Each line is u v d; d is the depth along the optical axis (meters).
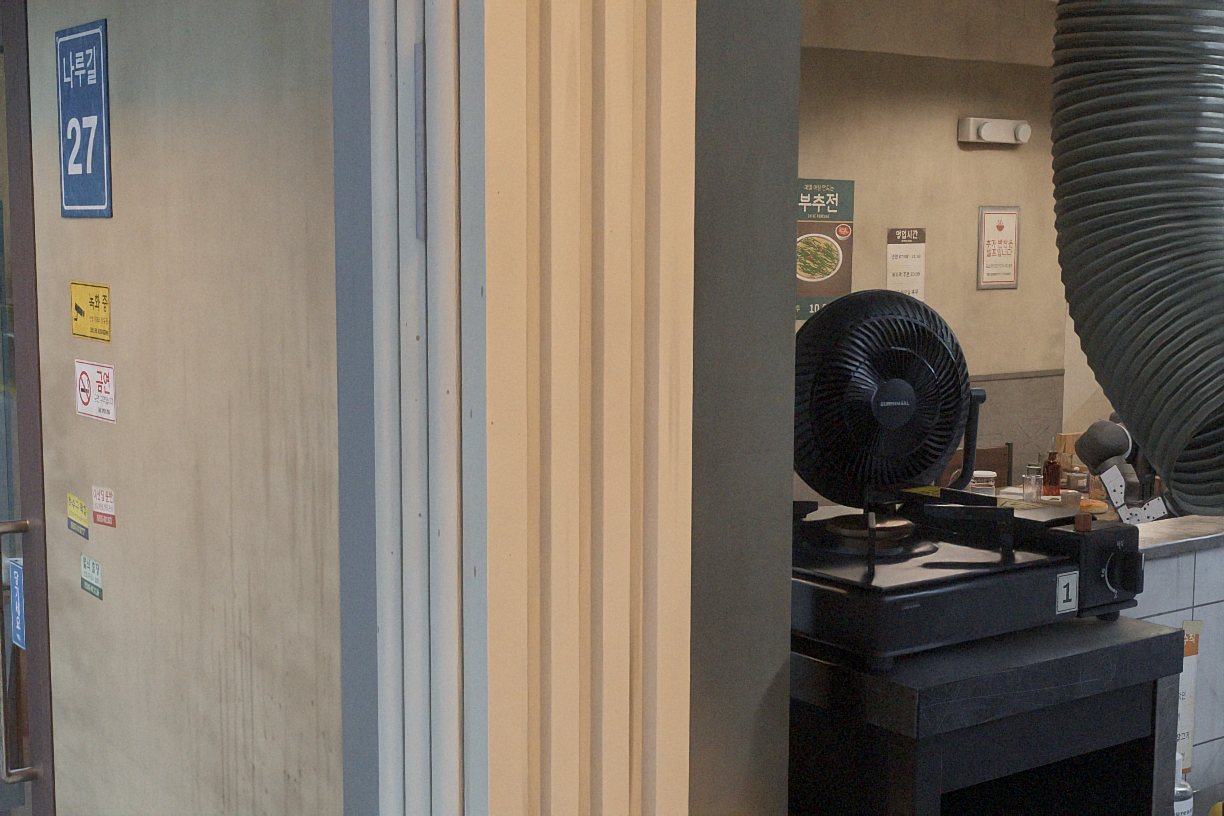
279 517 1.897
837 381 1.902
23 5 2.488
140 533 2.254
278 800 1.950
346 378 0.985
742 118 1.309
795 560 1.491
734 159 1.308
